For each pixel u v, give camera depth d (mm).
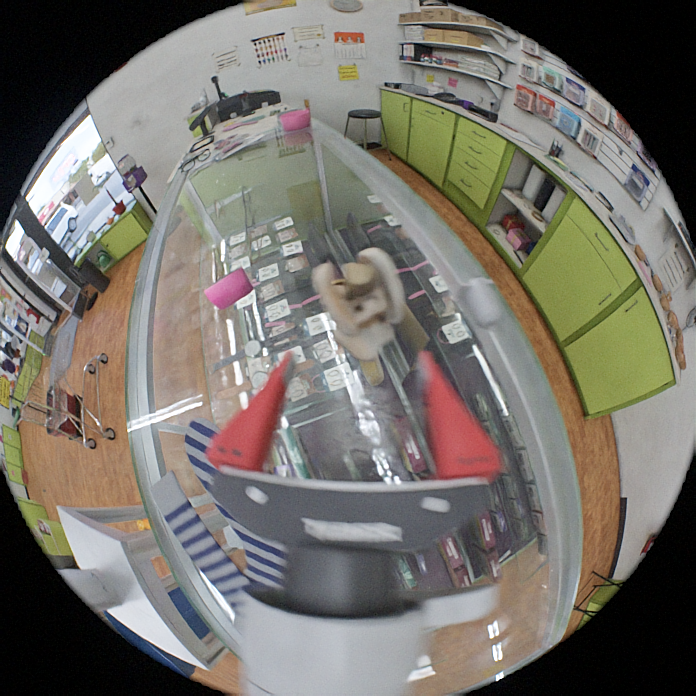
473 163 1169
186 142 1318
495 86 624
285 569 63
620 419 840
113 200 1265
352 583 54
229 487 91
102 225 1493
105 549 118
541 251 1046
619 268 514
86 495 901
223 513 193
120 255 1813
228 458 104
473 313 243
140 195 1516
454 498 82
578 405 1041
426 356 158
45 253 722
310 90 1304
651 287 336
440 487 88
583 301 842
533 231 1334
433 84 1083
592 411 892
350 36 666
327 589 52
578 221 663
